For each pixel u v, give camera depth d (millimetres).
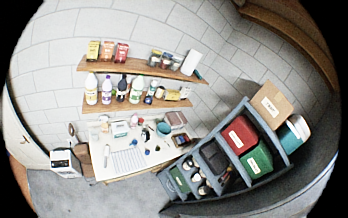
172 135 1311
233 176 908
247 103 568
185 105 1136
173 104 1050
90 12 270
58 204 409
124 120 1145
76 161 980
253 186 492
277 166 500
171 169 1460
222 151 1132
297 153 345
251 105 572
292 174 255
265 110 506
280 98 412
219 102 1141
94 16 309
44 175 539
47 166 627
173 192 1490
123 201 1124
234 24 758
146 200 1293
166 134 1298
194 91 1416
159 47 724
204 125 1331
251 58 767
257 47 681
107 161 789
